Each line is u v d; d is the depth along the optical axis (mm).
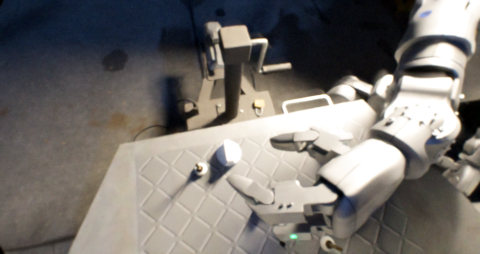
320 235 353
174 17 1646
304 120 440
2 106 1237
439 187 405
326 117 448
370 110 465
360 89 612
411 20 239
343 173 147
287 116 441
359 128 443
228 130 417
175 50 1512
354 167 148
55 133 1198
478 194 1255
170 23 1616
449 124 165
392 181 150
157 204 352
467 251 361
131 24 1580
